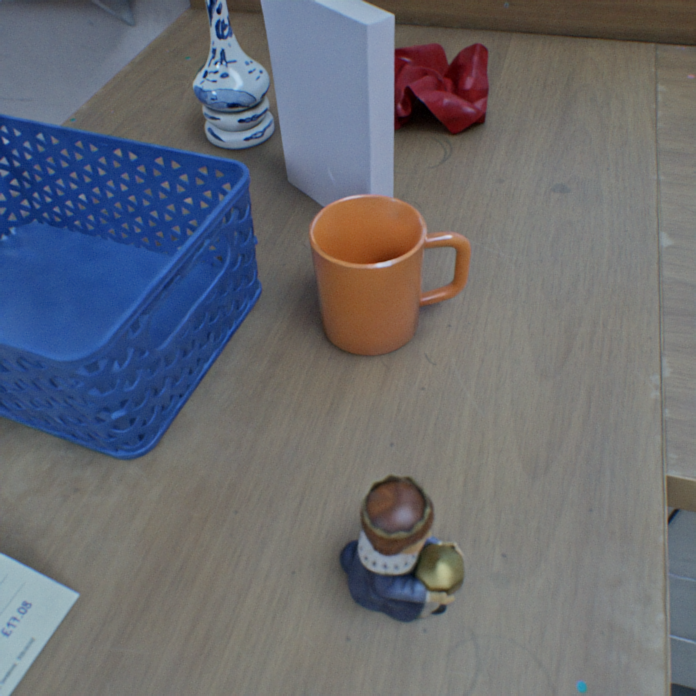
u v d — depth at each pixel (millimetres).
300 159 598
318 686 338
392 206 464
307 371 479
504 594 365
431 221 589
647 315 500
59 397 387
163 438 445
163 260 560
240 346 498
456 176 633
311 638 354
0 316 523
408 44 828
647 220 575
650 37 795
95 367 357
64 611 369
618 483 407
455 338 494
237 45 630
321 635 355
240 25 890
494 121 696
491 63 784
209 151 683
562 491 405
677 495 423
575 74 756
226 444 440
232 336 504
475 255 555
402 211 460
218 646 354
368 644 351
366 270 416
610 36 807
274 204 616
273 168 657
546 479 411
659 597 360
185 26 896
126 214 547
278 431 445
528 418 443
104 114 745
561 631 351
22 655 353
